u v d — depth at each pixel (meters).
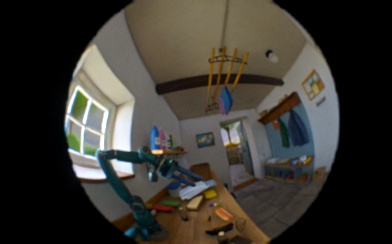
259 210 0.597
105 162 0.126
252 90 1.551
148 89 0.781
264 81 1.118
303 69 0.503
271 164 1.512
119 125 0.457
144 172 0.472
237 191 1.578
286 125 1.316
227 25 0.422
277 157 1.597
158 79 0.934
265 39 0.486
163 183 0.680
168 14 0.245
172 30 0.421
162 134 0.737
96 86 0.222
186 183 0.276
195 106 1.799
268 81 1.118
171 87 0.998
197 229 0.161
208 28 0.461
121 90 0.411
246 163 2.704
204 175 1.023
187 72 0.959
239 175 2.687
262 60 0.822
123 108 0.511
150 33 0.367
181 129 2.224
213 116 2.363
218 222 0.202
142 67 0.618
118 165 0.348
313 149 0.483
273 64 0.854
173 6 0.173
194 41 0.587
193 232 0.137
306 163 0.497
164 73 0.879
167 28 0.385
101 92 0.295
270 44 0.531
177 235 0.103
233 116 2.370
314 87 0.385
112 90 0.360
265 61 0.829
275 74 1.070
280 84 1.192
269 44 0.536
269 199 0.730
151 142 0.571
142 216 0.104
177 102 1.526
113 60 0.218
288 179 0.846
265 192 1.014
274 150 1.609
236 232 0.099
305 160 0.587
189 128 2.236
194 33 0.501
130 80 0.457
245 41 0.585
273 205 0.518
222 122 2.445
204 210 0.337
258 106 2.330
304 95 0.697
